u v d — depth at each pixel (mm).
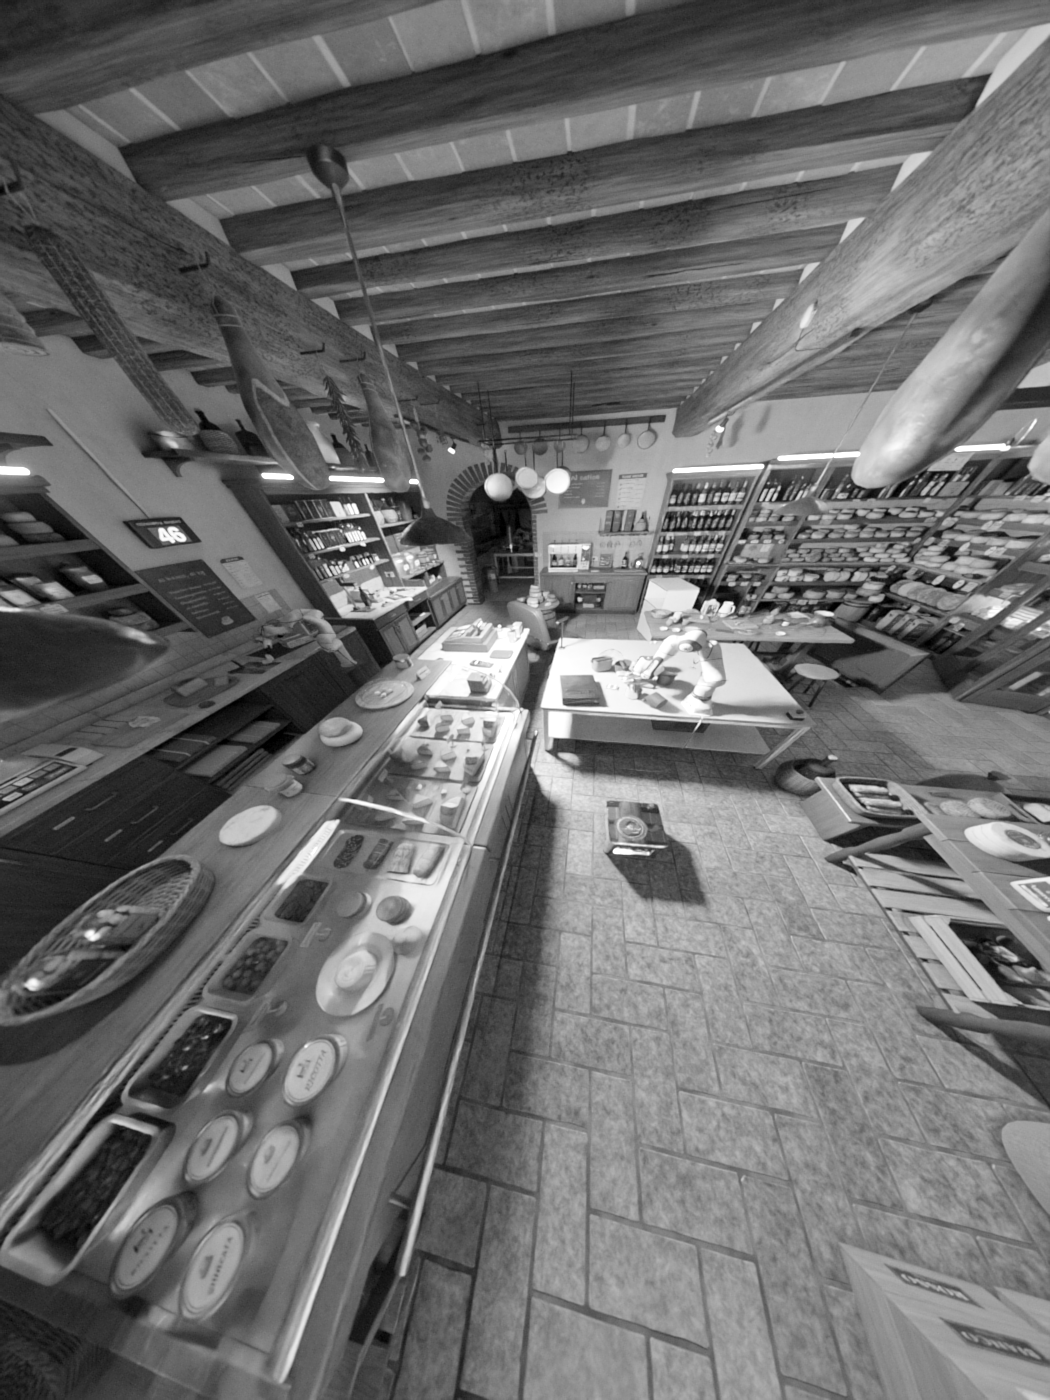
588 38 627
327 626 2293
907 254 832
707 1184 953
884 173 930
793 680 3333
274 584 2850
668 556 4482
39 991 512
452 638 2392
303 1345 494
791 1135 1019
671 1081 1120
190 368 2077
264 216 986
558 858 1812
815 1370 749
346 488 3168
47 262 670
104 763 1557
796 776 2007
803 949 1421
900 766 2294
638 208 1028
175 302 908
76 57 584
